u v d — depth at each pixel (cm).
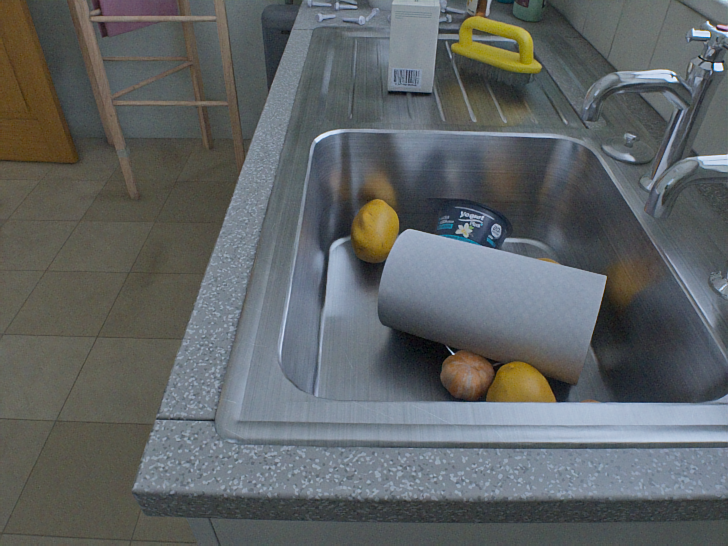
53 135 234.4
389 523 39.3
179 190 228.2
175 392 40.2
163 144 259.1
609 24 96.3
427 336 62.4
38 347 160.6
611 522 39.3
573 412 39.2
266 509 35.4
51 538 117.9
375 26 109.8
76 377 152.5
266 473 35.4
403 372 63.5
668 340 51.7
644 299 56.5
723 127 64.9
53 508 123.2
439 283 58.7
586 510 35.4
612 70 93.9
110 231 205.5
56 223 208.9
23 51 210.0
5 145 239.5
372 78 89.0
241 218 57.3
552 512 35.5
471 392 58.1
